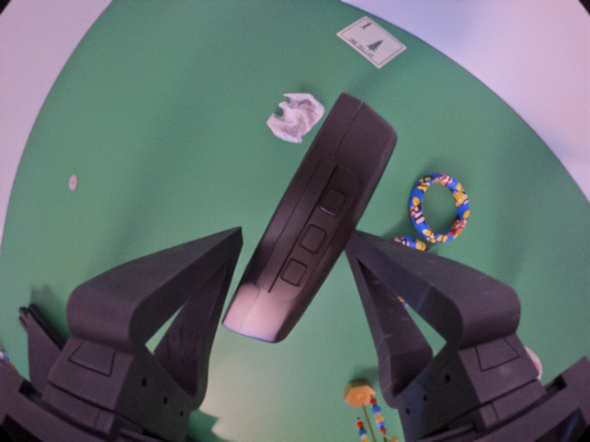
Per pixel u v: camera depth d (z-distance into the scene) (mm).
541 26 120
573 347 254
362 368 266
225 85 270
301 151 268
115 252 274
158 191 272
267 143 269
